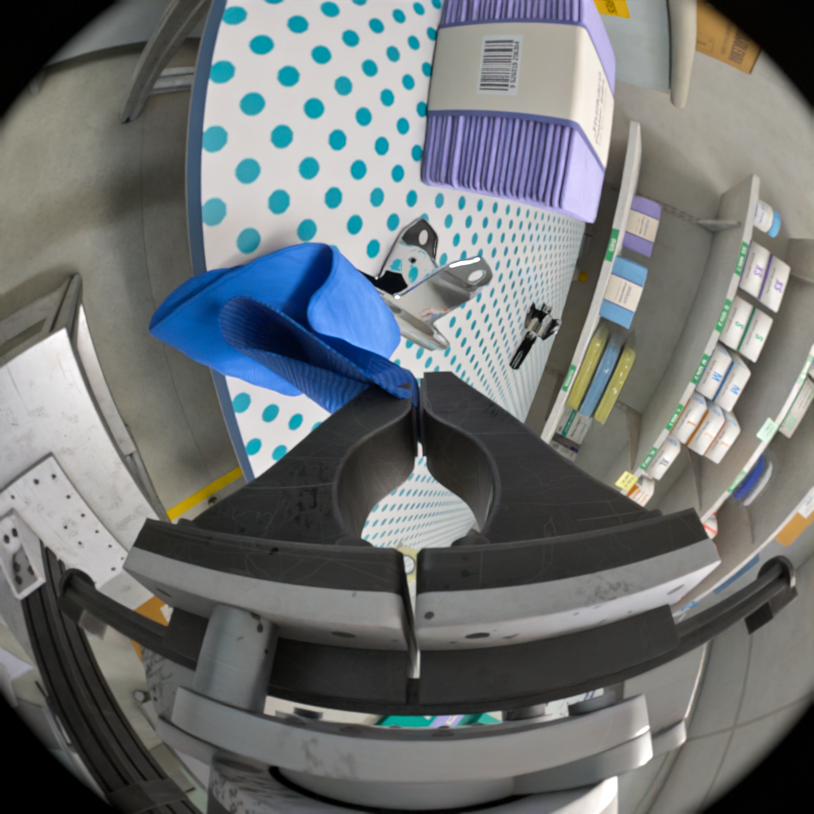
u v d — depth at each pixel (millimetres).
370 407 81
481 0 73
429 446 84
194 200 91
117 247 437
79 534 228
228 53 52
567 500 51
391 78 109
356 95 105
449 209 207
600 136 136
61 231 298
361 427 74
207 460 910
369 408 81
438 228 208
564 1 51
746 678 468
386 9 73
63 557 205
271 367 109
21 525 141
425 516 515
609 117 139
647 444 798
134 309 543
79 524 228
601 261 946
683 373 684
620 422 1147
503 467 60
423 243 204
